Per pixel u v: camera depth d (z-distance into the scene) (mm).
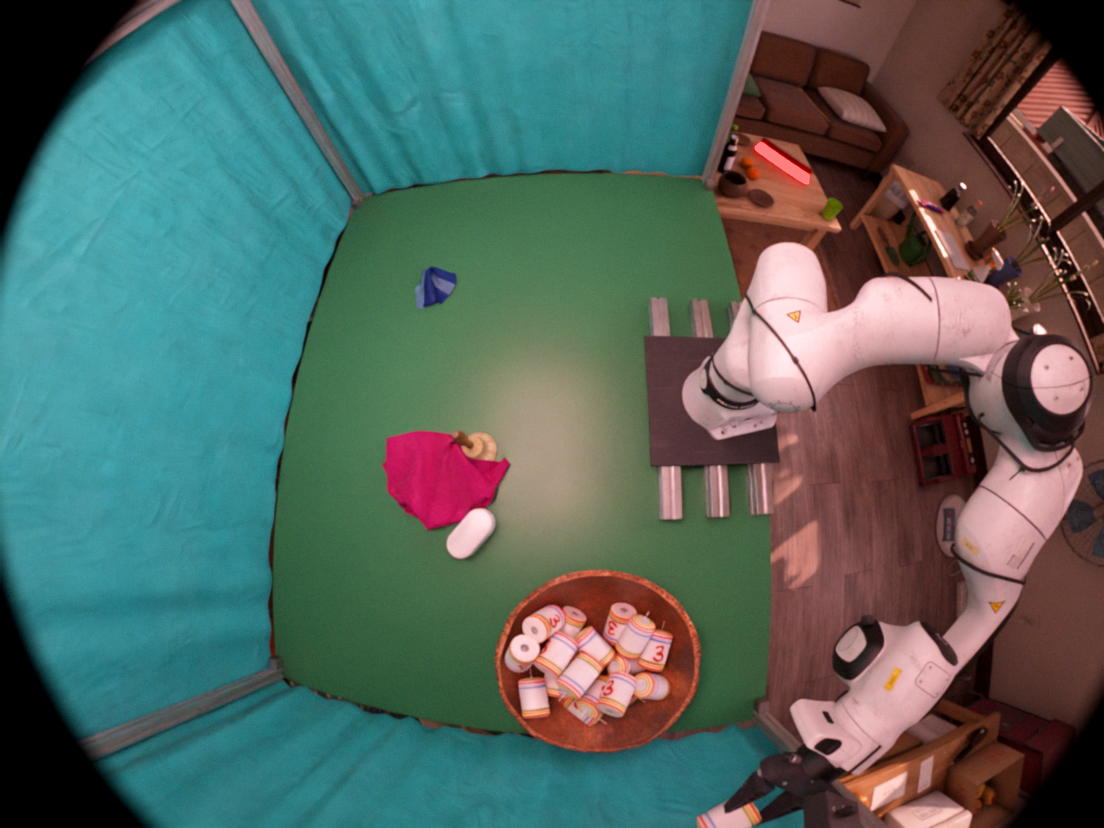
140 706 263
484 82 718
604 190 1007
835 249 1801
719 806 283
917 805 564
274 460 775
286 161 688
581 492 761
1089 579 602
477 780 443
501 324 877
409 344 869
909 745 814
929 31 1004
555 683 570
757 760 452
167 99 300
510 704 532
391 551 727
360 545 730
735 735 555
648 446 785
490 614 690
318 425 814
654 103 785
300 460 788
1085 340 693
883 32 1267
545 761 517
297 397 838
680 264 920
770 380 395
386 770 425
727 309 867
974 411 312
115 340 330
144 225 346
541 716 506
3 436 152
